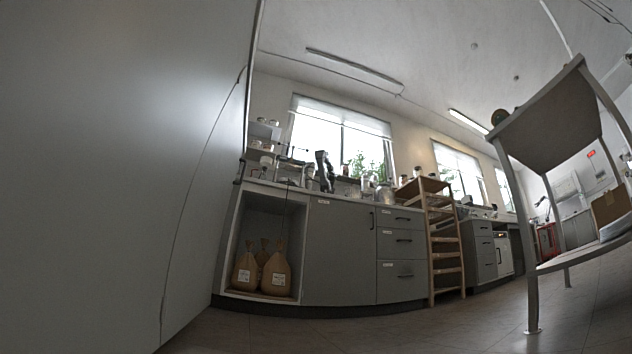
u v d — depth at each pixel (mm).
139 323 154
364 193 2055
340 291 1204
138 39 115
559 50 1617
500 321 555
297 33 2423
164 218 257
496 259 1811
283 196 1429
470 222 1948
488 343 387
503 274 1766
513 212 3573
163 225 255
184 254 361
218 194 647
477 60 2365
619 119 177
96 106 93
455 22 1971
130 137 149
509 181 629
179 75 216
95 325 74
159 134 208
